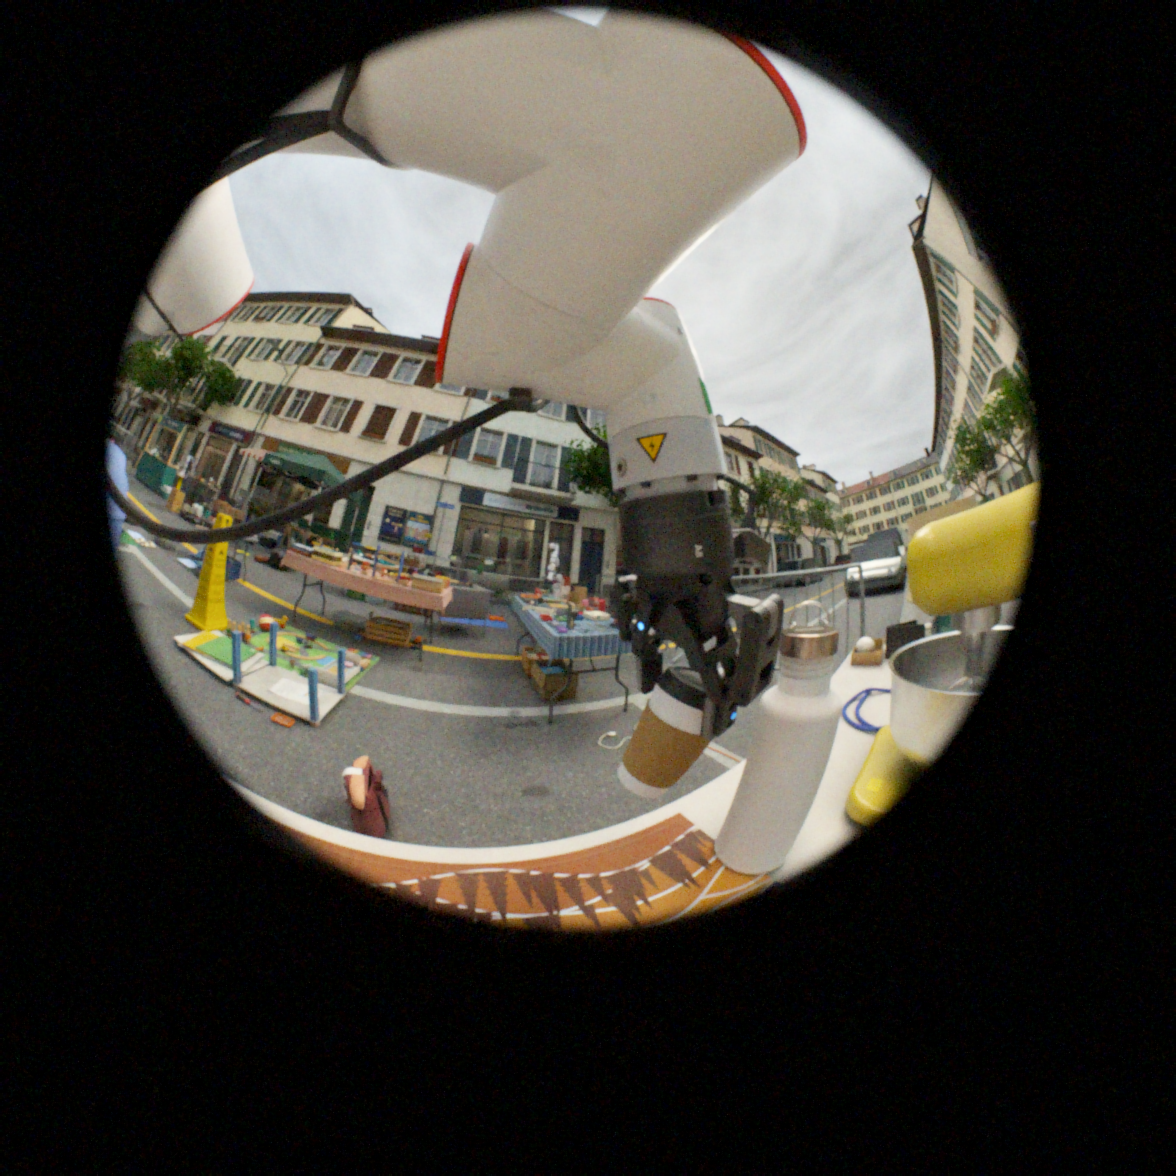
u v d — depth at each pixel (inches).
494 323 3.54
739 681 3.22
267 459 118.54
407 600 72.34
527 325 3.46
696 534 4.68
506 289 2.99
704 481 5.22
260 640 29.21
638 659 6.36
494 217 2.29
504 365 4.19
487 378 4.44
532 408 5.96
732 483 8.06
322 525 179.92
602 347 4.56
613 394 5.56
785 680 4.37
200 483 98.48
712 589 4.43
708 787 4.95
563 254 2.38
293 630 45.51
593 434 8.11
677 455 5.01
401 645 74.02
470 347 3.68
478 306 3.29
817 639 4.14
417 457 3.88
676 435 5.10
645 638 6.09
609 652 53.01
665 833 2.86
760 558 6.20
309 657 37.39
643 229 2.00
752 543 6.15
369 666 49.98
